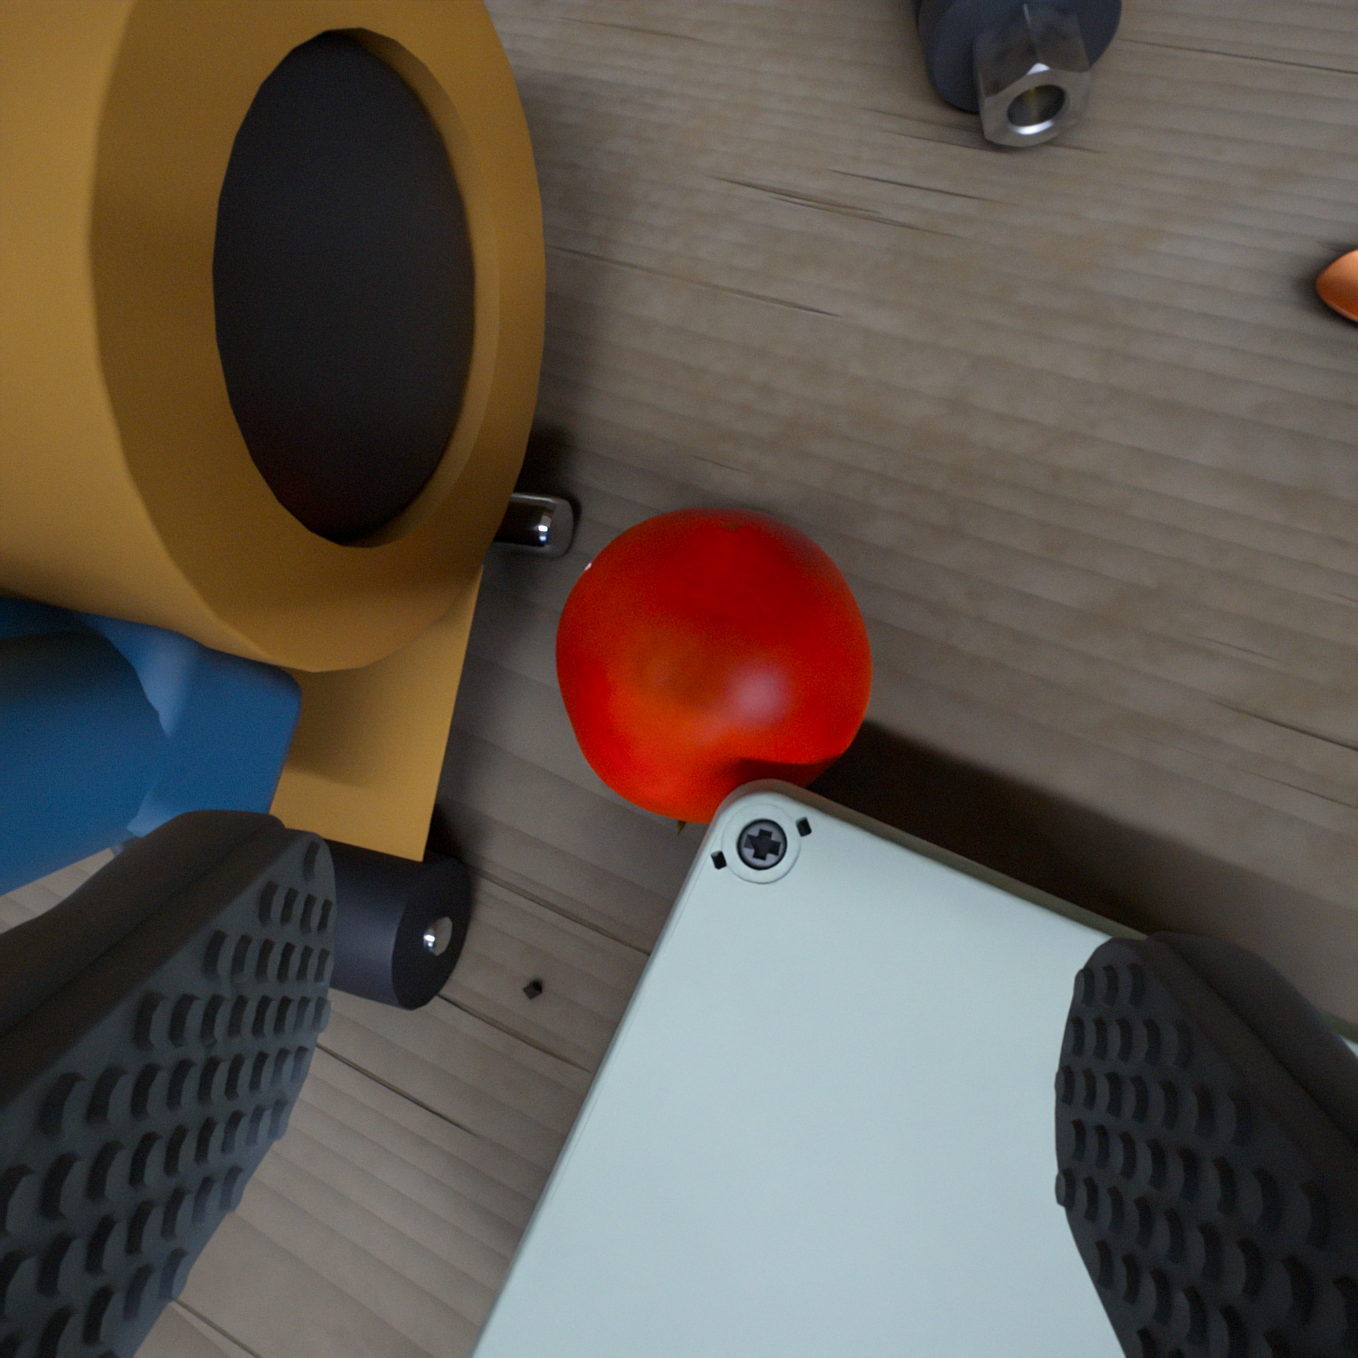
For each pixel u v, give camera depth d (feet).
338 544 0.618
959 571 0.768
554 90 0.970
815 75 0.905
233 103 0.478
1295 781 0.681
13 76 0.432
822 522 0.803
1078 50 0.748
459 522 0.707
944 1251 0.500
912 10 0.897
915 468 0.795
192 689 0.561
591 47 0.972
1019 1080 0.511
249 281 0.523
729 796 0.608
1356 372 0.735
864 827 0.582
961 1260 0.498
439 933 0.736
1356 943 0.651
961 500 0.781
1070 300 0.799
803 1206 0.520
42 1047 0.179
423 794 0.737
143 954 0.212
